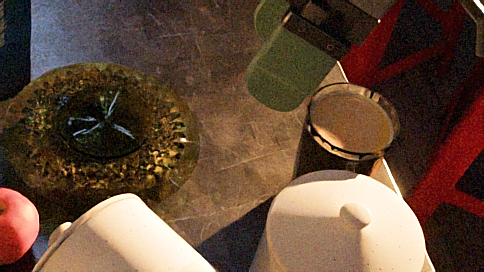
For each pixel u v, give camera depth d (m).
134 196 0.736
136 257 0.682
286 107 0.597
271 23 0.668
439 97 2.148
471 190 1.996
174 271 0.682
